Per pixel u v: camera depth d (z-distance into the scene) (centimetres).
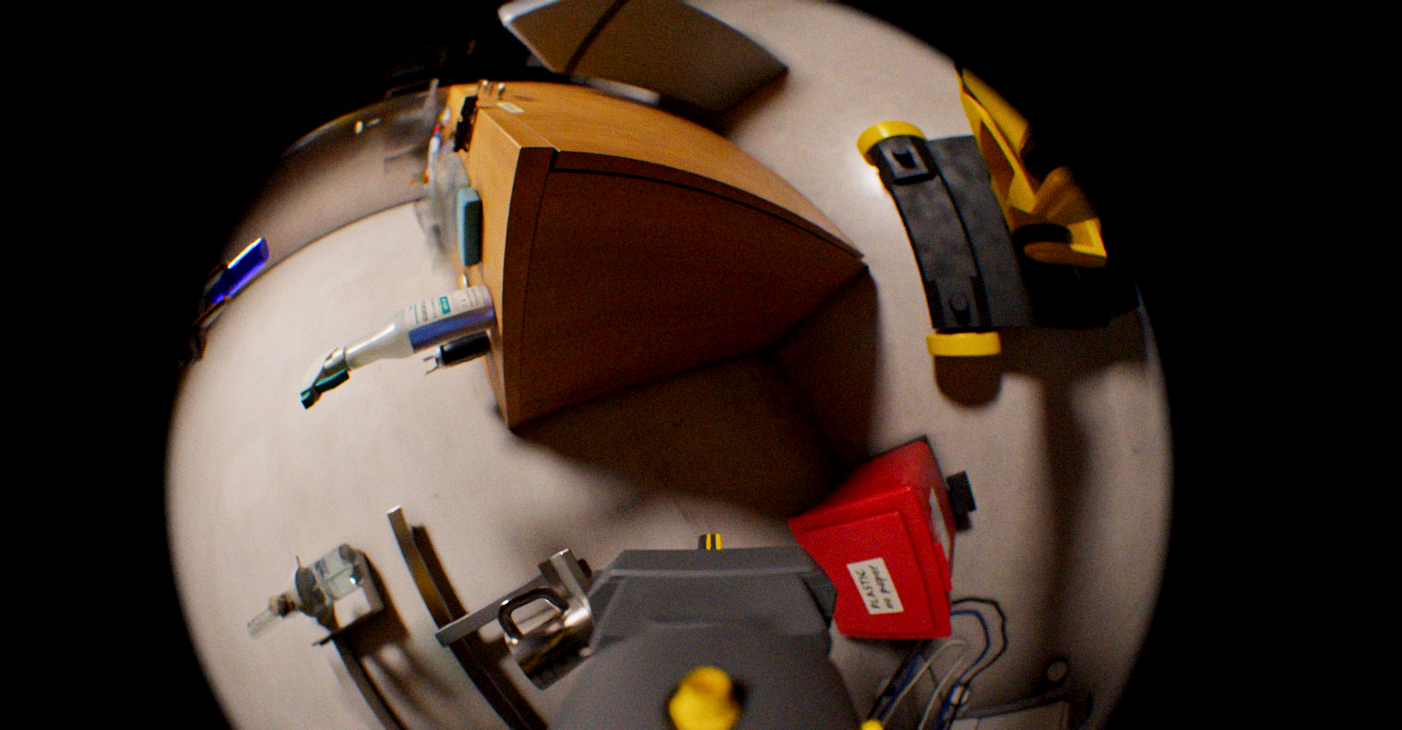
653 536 61.2
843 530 54.2
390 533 38.5
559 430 58.9
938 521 50.9
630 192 19.6
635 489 62.5
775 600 10.1
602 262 27.6
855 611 58.3
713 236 30.9
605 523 57.7
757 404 87.8
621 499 60.6
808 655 5.8
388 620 33.7
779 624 8.7
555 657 29.2
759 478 78.9
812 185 54.8
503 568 46.8
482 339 35.4
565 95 25.3
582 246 23.9
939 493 57.7
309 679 18.6
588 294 31.7
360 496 36.8
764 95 39.0
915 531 42.3
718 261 37.0
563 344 38.9
